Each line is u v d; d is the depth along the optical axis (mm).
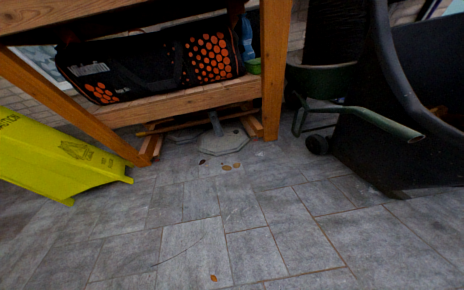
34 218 913
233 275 532
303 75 740
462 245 489
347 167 801
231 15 846
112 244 699
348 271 489
